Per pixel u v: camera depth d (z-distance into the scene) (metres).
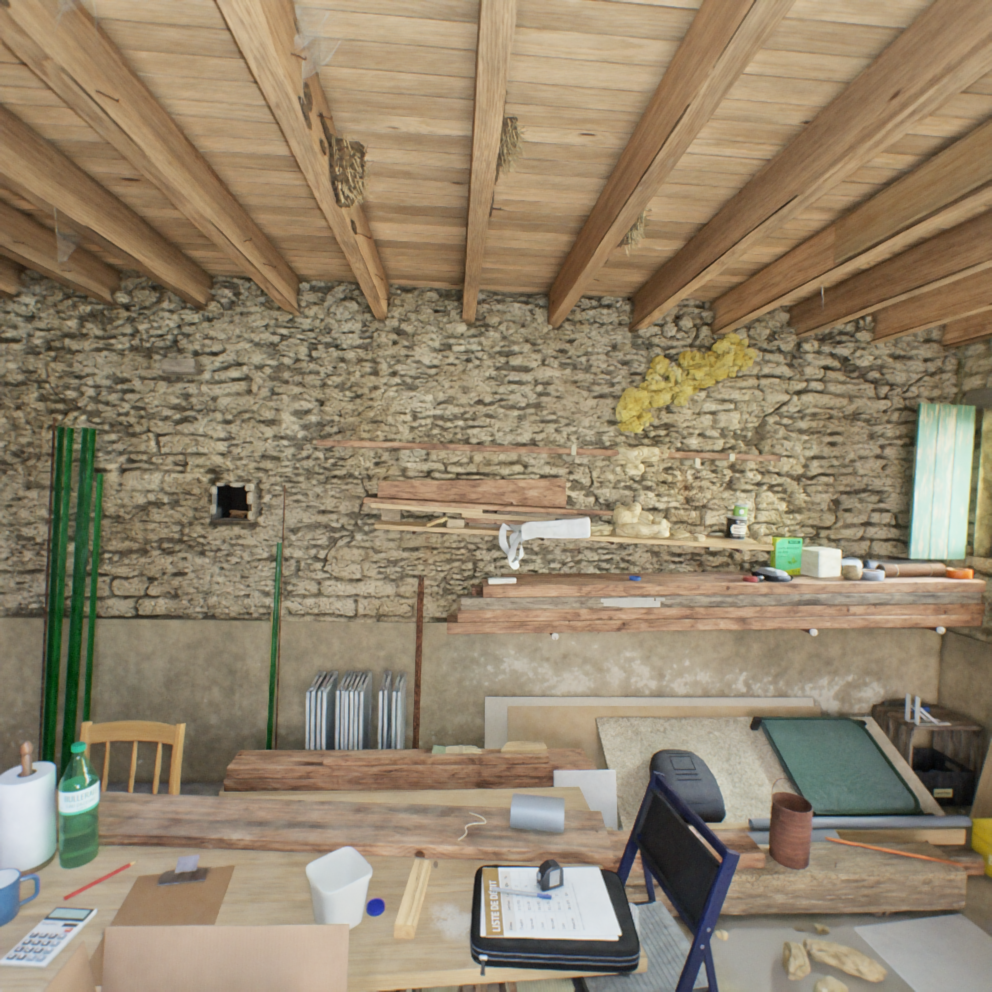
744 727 3.278
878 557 3.463
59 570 2.998
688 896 1.564
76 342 3.084
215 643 3.178
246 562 3.209
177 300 3.116
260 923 1.303
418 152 1.853
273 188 2.124
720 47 1.134
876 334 3.297
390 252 2.711
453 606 3.292
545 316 3.168
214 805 1.687
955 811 3.166
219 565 3.198
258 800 1.719
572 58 1.418
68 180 1.946
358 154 1.694
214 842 1.545
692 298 3.259
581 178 1.981
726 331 3.207
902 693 3.492
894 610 3.086
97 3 1.290
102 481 3.083
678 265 2.568
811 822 2.412
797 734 3.158
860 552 3.451
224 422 3.183
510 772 2.787
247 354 3.139
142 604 3.141
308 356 3.202
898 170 1.869
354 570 3.228
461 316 3.152
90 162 1.979
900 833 2.709
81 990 0.973
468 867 1.509
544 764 2.805
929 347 3.414
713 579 3.120
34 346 3.083
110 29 1.366
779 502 3.417
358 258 2.273
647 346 3.339
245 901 1.368
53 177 1.875
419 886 1.391
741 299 2.953
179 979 1.020
